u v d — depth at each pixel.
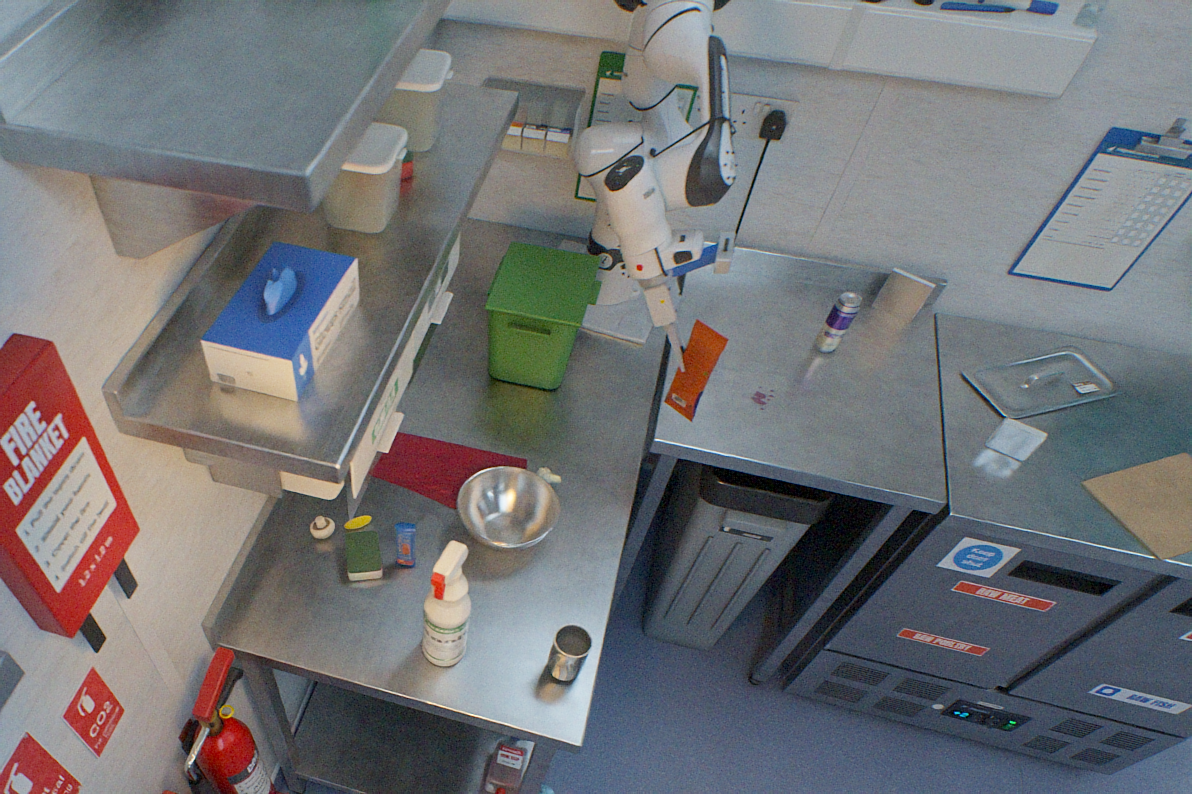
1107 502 1.595
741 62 1.664
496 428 1.711
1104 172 1.614
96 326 0.889
